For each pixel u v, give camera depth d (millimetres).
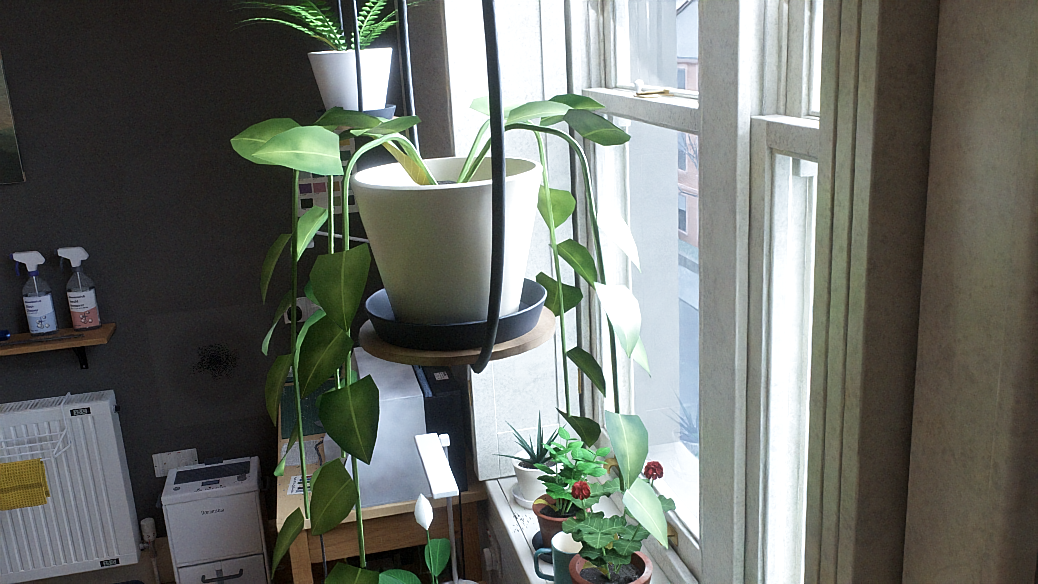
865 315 549
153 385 3164
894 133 522
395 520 2271
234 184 3059
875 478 580
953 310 515
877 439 573
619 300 684
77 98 2887
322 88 1638
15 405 3011
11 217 2930
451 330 679
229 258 3116
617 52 1894
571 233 2020
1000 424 478
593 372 863
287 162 600
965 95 487
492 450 2108
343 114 736
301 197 3119
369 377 638
